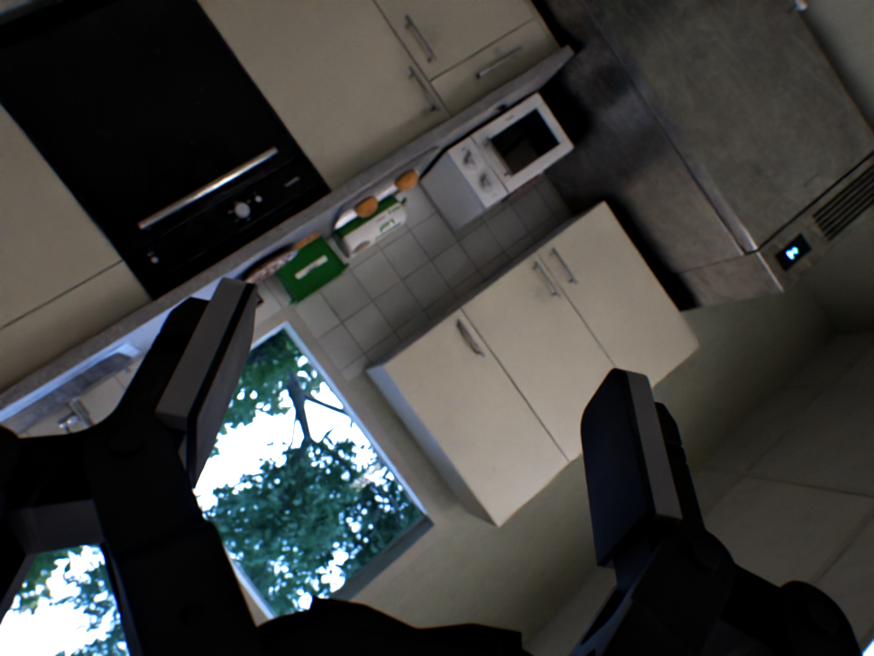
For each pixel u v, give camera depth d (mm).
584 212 2696
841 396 2831
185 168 1887
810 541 2203
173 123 1892
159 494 94
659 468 124
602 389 148
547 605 2696
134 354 2139
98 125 1831
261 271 2165
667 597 104
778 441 2811
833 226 2347
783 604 109
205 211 1892
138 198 1839
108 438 97
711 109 2240
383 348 2604
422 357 2311
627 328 2585
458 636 93
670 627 100
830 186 2364
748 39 2323
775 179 2289
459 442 2316
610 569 2730
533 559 2701
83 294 1779
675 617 102
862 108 2599
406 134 2124
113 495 93
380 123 2101
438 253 2725
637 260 2637
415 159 2136
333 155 2040
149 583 81
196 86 1925
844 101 2426
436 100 2171
